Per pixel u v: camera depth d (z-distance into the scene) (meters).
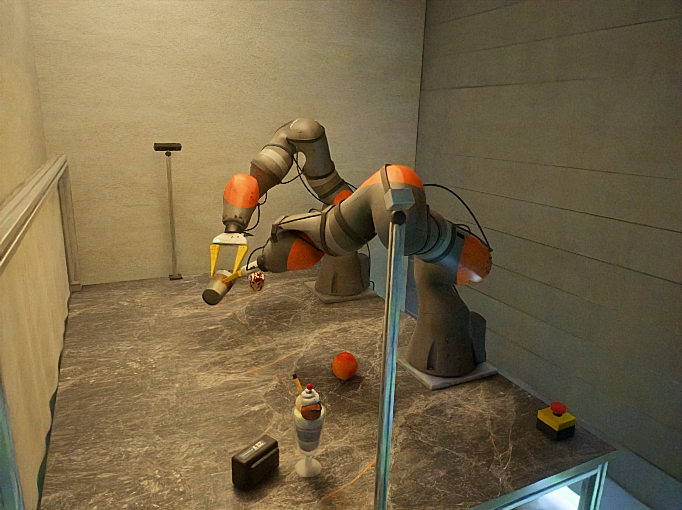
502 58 2.344
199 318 1.964
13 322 0.968
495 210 2.476
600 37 1.886
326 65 2.647
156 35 2.252
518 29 2.246
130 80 2.251
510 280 2.423
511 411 1.390
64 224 2.170
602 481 1.264
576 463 1.182
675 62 1.659
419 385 1.513
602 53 1.888
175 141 2.402
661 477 1.821
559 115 2.090
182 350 1.690
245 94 2.495
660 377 1.791
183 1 2.267
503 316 2.490
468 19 2.526
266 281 2.440
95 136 2.244
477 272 1.452
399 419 1.335
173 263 2.413
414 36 2.839
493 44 2.396
